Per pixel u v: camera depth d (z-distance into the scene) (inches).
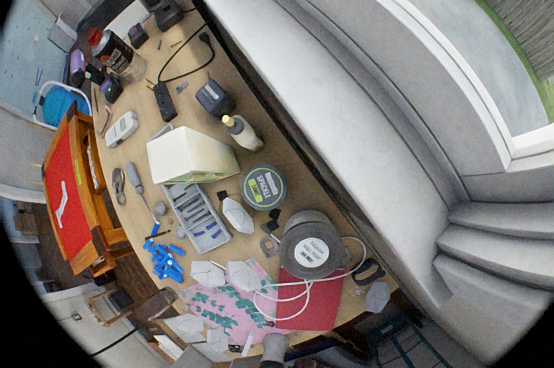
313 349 25.08
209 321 12.30
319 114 8.08
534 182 2.56
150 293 34.89
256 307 13.05
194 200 15.85
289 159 17.05
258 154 17.20
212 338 9.83
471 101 4.45
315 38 9.17
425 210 6.89
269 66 8.70
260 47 9.00
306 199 16.14
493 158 4.28
